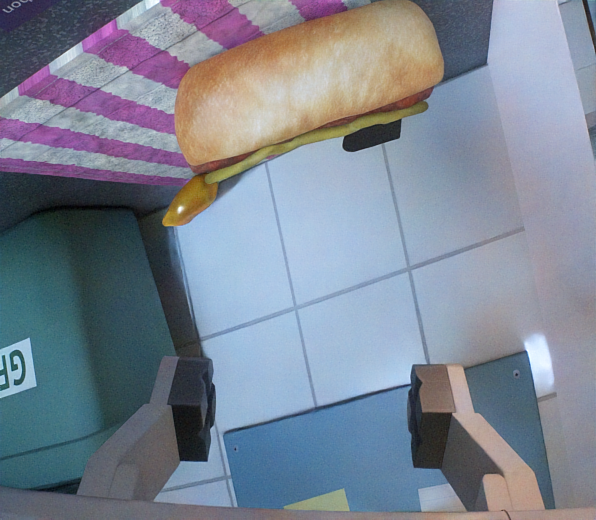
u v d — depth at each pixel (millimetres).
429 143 521
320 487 568
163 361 149
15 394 459
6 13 191
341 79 259
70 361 439
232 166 293
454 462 139
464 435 132
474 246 511
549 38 486
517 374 495
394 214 536
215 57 270
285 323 580
